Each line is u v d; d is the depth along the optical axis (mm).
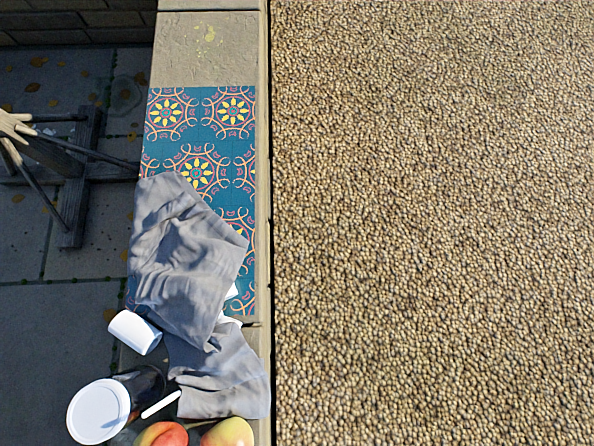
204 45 693
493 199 1105
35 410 997
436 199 1101
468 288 1023
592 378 960
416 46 1271
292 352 963
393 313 998
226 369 495
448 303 1009
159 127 638
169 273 523
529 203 1104
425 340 979
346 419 918
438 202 1098
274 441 988
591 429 924
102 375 1026
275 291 1009
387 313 998
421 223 1077
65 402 1004
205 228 570
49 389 1013
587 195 1116
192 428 502
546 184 1124
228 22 711
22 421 988
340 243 1053
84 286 1098
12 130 868
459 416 926
